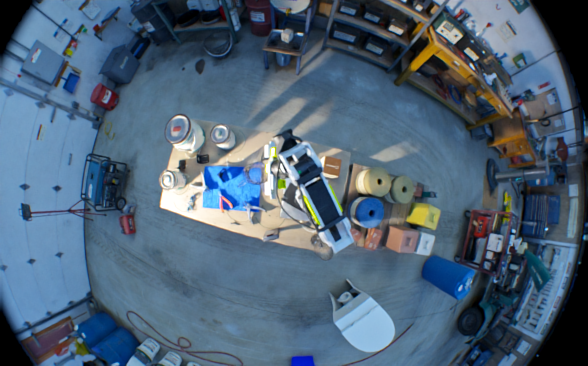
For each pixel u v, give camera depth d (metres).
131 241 1.627
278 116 1.691
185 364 1.519
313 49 1.736
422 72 1.450
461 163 1.664
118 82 1.659
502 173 1.336
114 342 1.098
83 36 0.695
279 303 1.596
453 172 1.658
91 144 1.626
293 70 1.719
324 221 0.452
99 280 1.586
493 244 0.985
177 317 1.577
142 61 1.758
